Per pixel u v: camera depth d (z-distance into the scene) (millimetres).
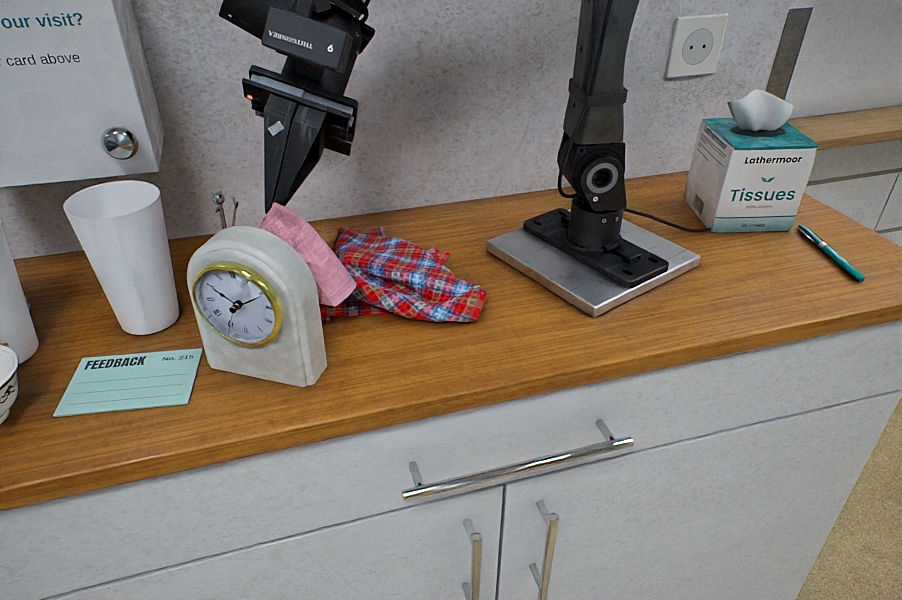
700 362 746
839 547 1423
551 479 786
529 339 717
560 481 793
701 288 801
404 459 692
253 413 623
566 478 793
